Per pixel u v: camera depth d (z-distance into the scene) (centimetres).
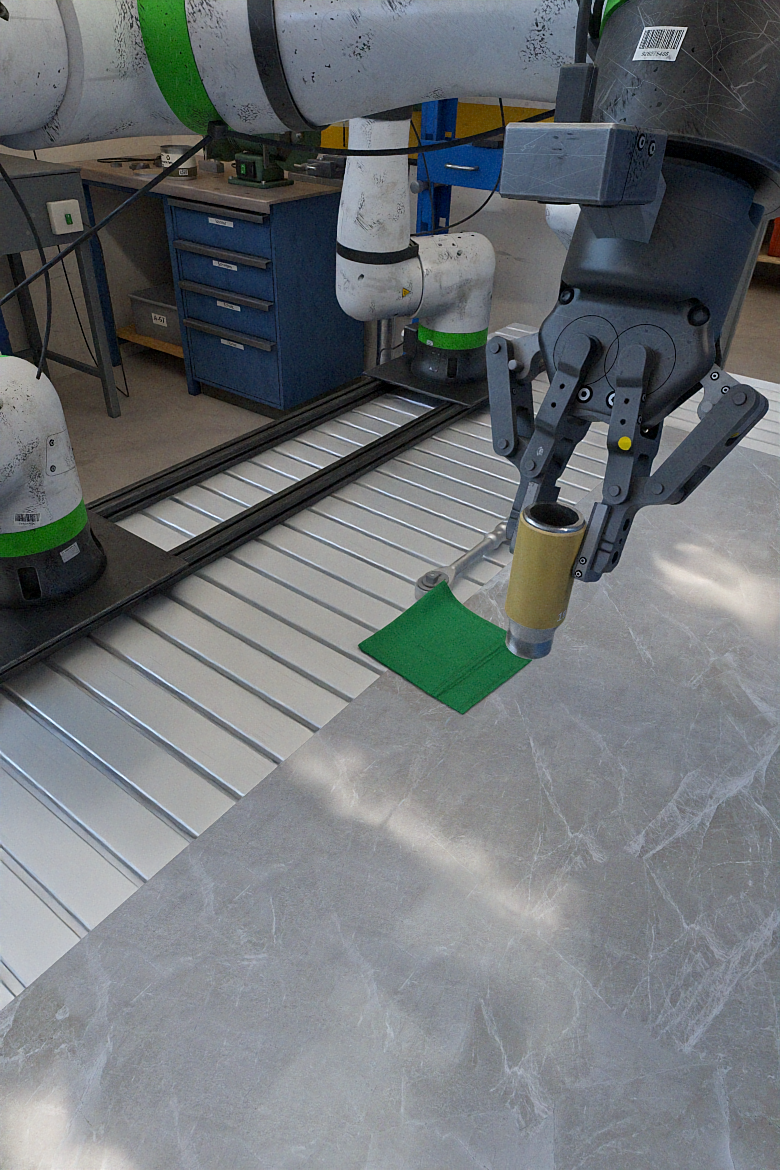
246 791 70.2
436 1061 52.1
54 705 78.4
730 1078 51.8
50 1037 52.6
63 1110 49.1
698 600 96.5
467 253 133.7
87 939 58.3
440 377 144.7
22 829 66.2
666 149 29.6
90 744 74.2
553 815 68.9
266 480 119.3
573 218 94.4
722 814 69.6
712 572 101.8
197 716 77.7
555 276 279.8
